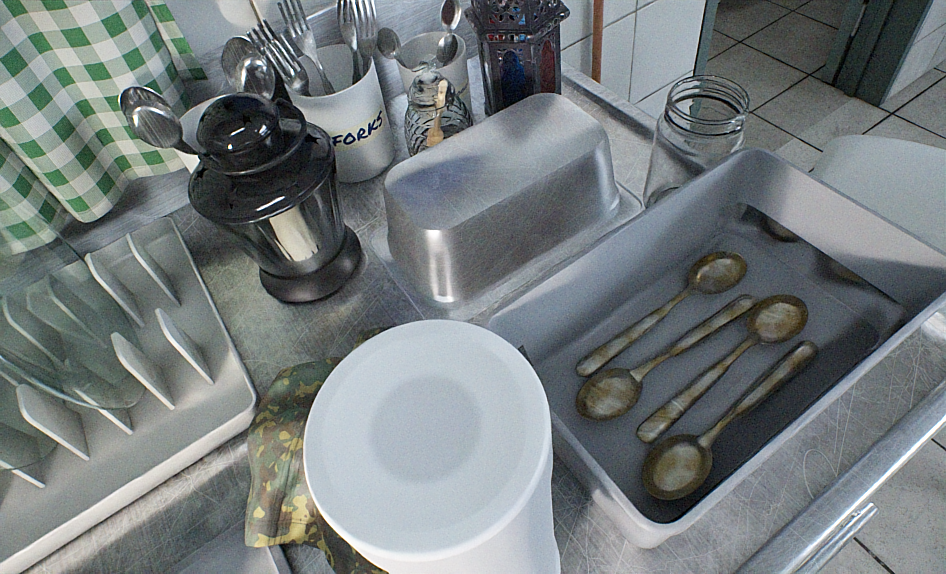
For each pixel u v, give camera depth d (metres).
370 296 0.605
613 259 0.485
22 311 0.572
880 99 1.904
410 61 0.743
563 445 0.419
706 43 1.176
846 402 0.471
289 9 0.643
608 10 0.973
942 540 1.159
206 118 0.485
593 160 0.558
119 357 0.495
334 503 0.184
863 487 0.420
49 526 0.496
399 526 0.178
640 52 1.084
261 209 0.497
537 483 0.182
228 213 0.500
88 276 0.671
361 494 0.186
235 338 0.595
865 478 0.424
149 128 0.553
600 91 0.739
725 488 0.341
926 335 0.496
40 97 0.534
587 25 0.967
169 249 0.683
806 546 0.403
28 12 0.511
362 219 0.675
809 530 0.409
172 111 0.593
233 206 0.499
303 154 0.519
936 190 1.058
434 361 0.213
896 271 0.450
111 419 0.519
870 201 1.069
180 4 0.617
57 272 0.651
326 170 0.522
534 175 0.539
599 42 0.976
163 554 0.472
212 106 0.493
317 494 0.187
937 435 1.280
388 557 0.174
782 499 0.434
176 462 0.500
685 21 1.103
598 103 0.740
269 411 0.505
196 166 0.541
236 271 0.652
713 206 0.529
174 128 0.567
